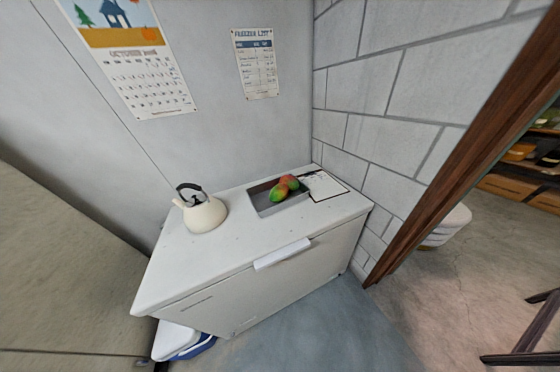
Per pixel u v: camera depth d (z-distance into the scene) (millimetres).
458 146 404
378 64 526
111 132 662
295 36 737
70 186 707
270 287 737
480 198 1719
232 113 811
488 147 423
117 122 652
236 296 641
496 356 732
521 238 1293
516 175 1705
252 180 1106
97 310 632
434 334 885
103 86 581
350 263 1187
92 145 660
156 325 878
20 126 555
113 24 515
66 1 460
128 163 748
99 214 822
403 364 807
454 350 827
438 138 444
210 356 911
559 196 1453
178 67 633
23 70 495
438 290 1056
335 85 737
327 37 689
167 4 537
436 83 408
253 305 779
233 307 691
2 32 448
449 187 503
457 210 1075
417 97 456
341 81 696
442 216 706
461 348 830
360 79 606
